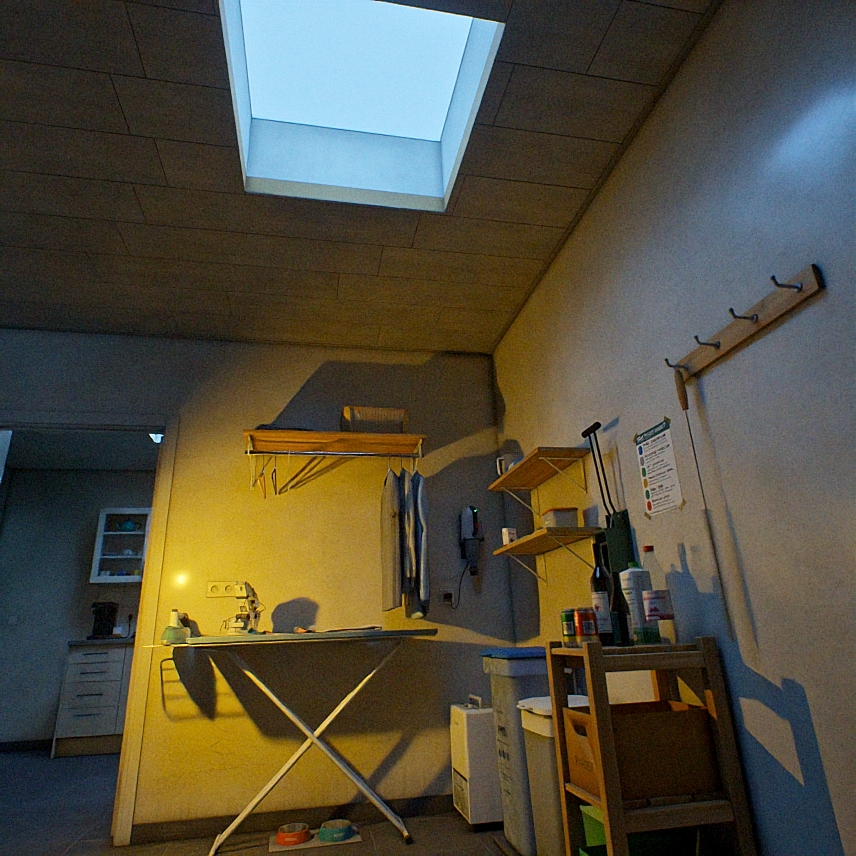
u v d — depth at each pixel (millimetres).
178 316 3276
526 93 1996
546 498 2899
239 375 3495
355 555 3263
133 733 2764
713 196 1737
